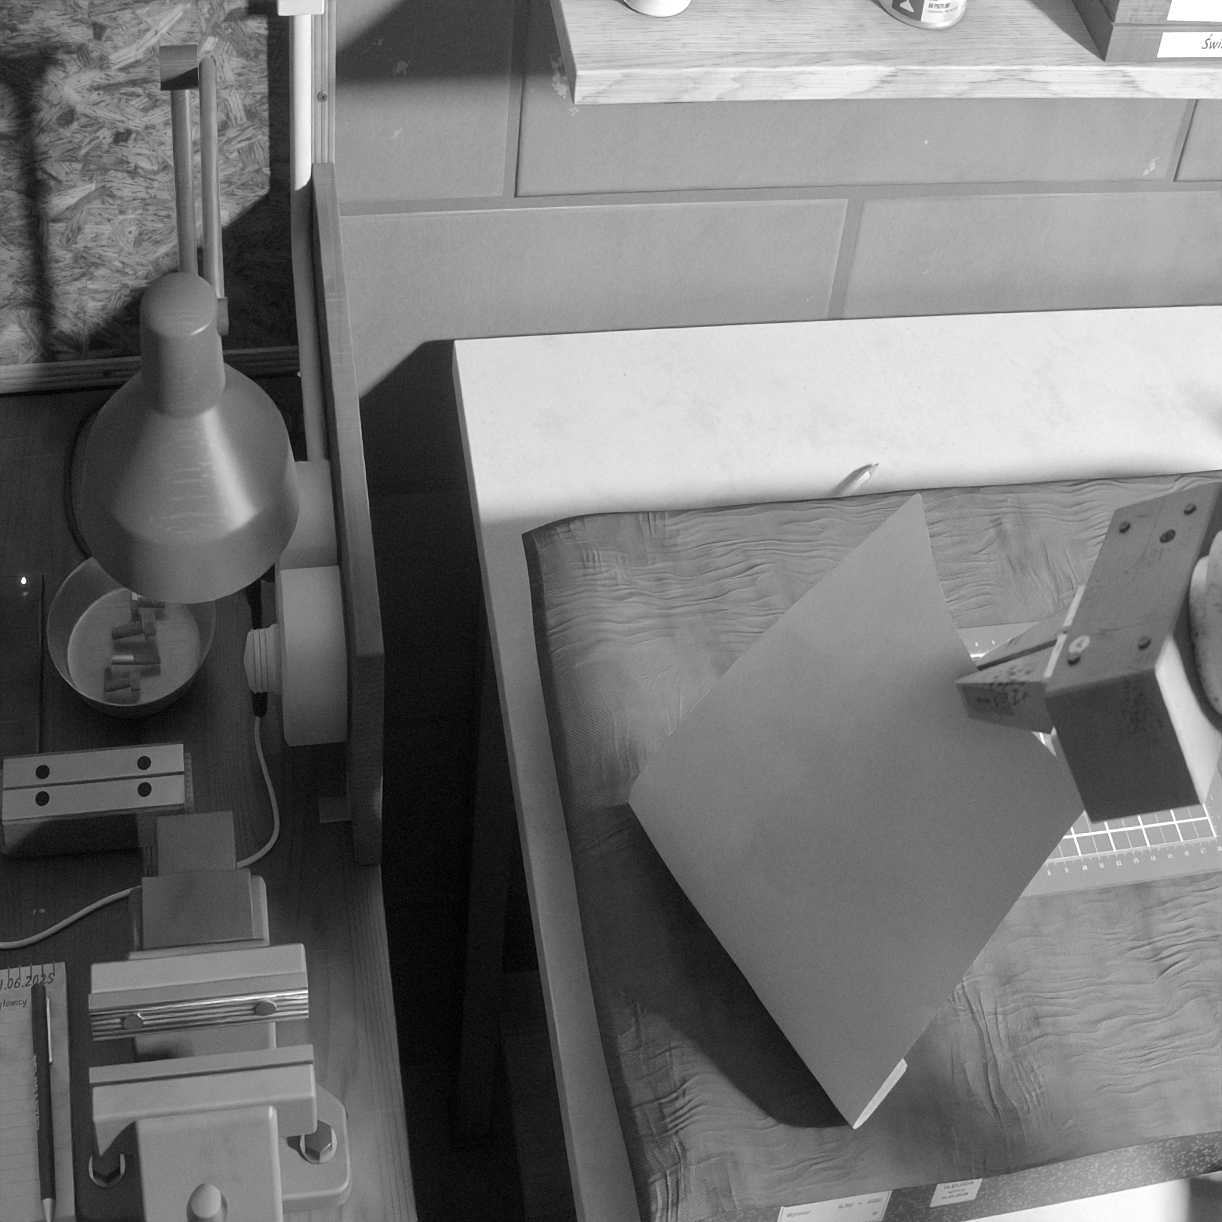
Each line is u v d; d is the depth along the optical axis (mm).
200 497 1009
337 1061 1204
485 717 1737
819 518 1354
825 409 1564
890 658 992
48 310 1461
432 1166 2154
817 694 1037
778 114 1514
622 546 1314
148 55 1346
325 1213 1144
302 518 1275
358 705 1191
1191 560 864
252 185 1432
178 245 1330
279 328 1518
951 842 984
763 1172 1062
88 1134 1135
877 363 1603
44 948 1223
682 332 1597
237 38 1353
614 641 1264
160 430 1003
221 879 1144
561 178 1511
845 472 1525
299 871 1281
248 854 1283
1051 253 1660
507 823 1835
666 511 1343
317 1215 1143
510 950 2121
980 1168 1079
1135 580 879
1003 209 1620
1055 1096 1111
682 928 1146
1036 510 1387
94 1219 1106
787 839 1048
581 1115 1179
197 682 1360
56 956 1221
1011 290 1678
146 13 1326
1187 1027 1148
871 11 1329
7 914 1233
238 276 1480
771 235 1589
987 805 974
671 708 1242
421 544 1722
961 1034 1129
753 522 1346
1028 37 1336
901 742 983
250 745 1335
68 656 1340
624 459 1505
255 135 1406
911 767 983
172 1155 1007
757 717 1075
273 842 1287
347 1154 1151
